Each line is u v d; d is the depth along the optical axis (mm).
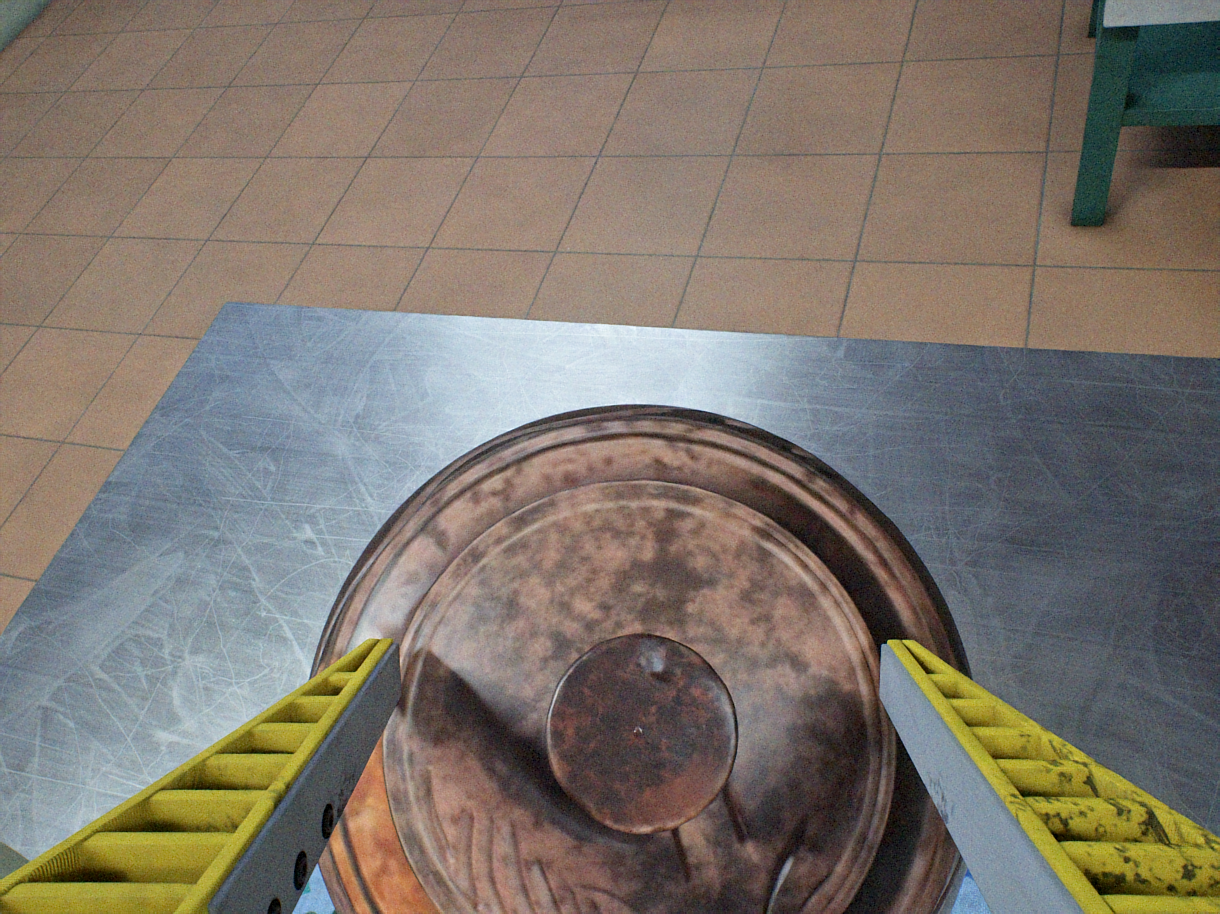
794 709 160
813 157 2074
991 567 482
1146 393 518
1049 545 482
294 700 138
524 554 169
